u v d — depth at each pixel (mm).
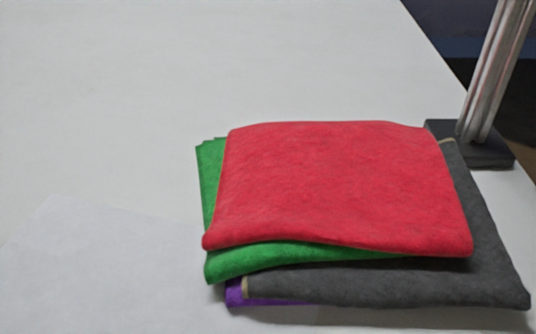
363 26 626
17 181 361
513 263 316
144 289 289
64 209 340
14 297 281
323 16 649
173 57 535
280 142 360
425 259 293
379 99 480
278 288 268
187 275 298
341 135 369
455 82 513
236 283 283
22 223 328
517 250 326
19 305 276
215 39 577
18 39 555
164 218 336
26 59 517
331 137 367
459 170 358
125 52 540
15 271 295
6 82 477
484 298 269
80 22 600
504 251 298
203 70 514
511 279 279
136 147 401
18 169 372
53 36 565
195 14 636
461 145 401
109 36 571
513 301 270
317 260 284
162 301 283
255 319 275
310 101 472
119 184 363
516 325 279
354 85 501
